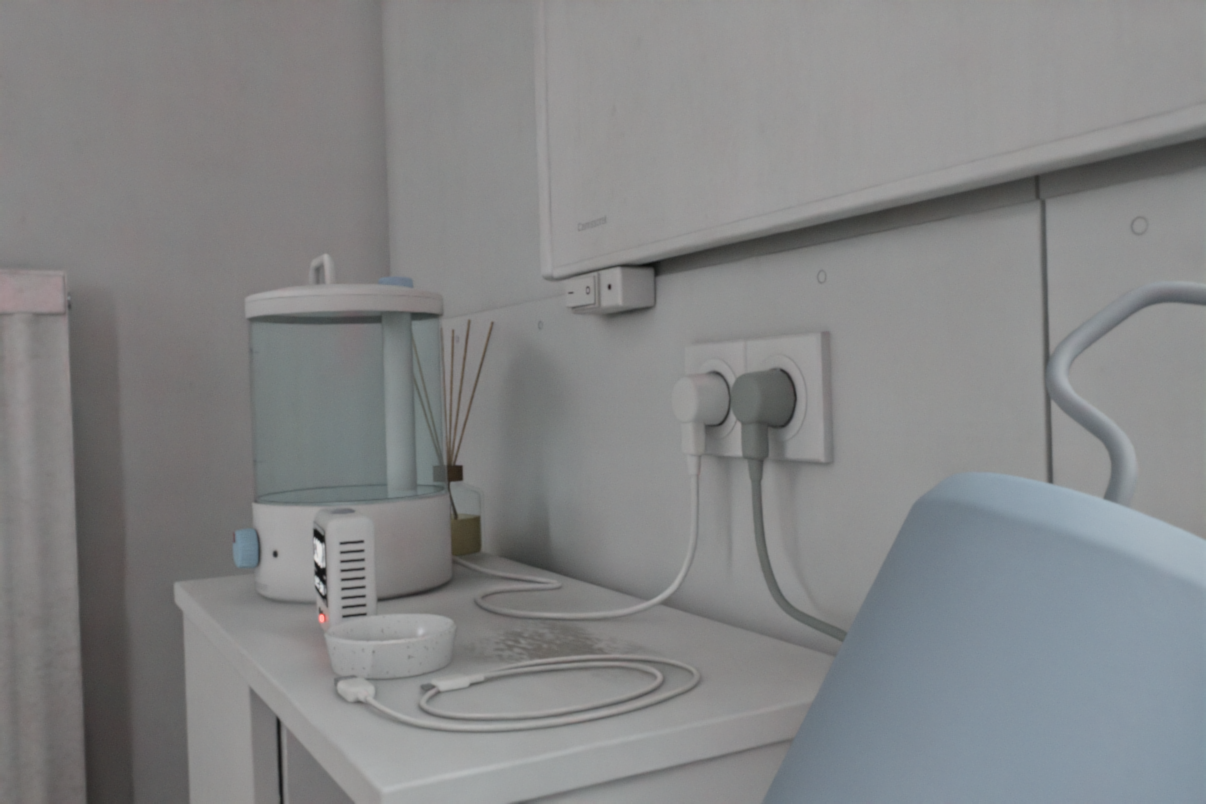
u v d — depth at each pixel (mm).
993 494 230
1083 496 221
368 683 595
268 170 1371
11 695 1147
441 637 646
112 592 1283
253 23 1363
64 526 1176
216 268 1341
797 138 646
